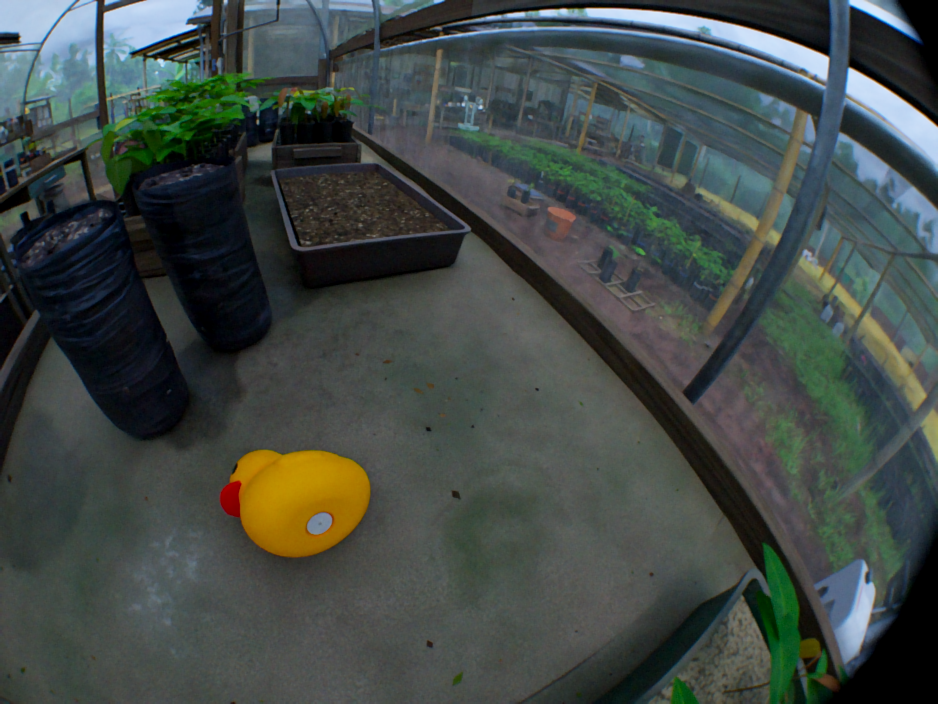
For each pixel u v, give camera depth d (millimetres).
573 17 2106
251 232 529
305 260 377
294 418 265
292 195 544
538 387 320
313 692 100
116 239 151
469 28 4075
